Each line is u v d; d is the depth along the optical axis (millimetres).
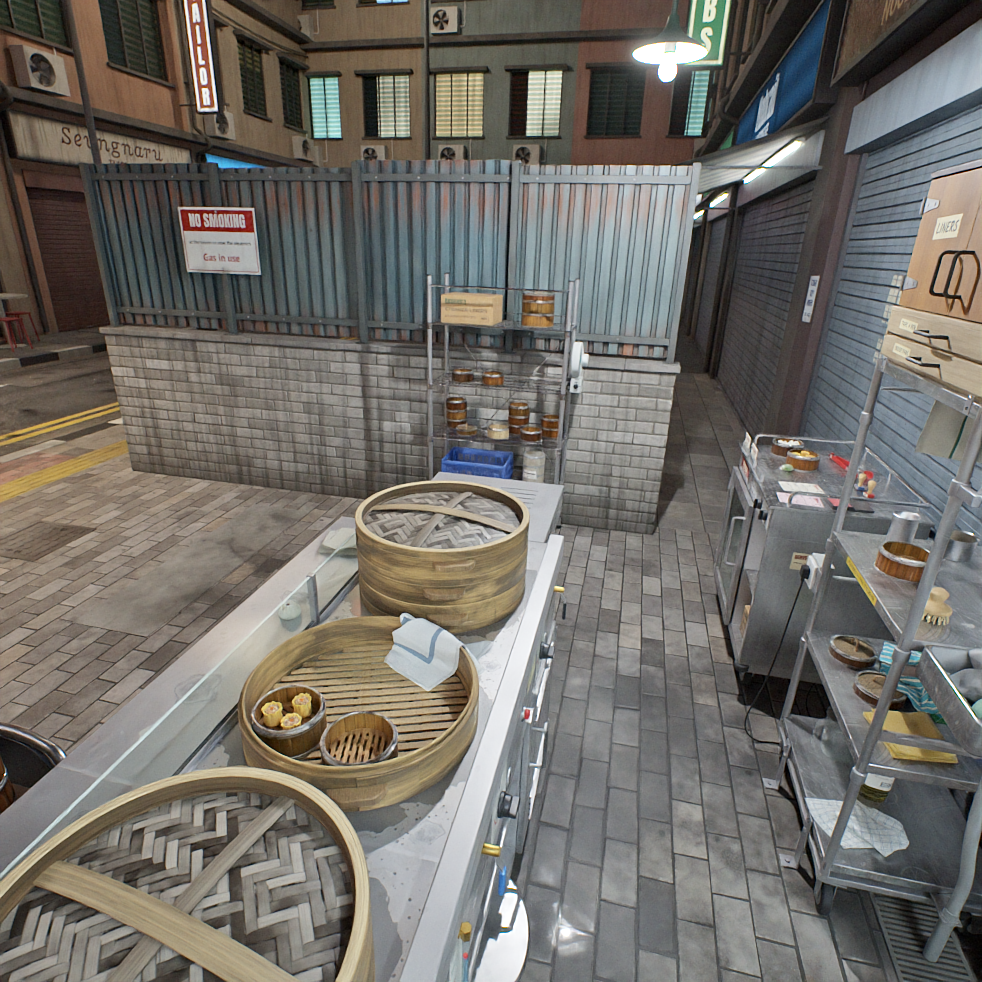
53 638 2759
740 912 1698
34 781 1157
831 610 2300
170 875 735
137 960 639
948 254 1373
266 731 1046
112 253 4250
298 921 699
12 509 4040
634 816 1982
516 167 3392
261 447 4403
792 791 2092
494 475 3921
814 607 1973
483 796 985
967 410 1202
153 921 672
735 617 2705
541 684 1732
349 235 3802
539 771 1971
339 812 817
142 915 678
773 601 2340
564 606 1846
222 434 4441
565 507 4024
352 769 965
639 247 3448
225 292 4078
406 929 822
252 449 4426
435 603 1420
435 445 4076
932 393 1353
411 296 3874
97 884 717
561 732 2323
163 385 4402
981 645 1334
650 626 2994
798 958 1592
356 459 4260
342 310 3993
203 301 4200
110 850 775
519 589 1552
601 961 1572
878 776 1779
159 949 652
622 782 2109
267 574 3351
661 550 3761
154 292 4262
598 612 3100
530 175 3426
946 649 1313
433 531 1487
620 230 3438
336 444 4250
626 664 2712
